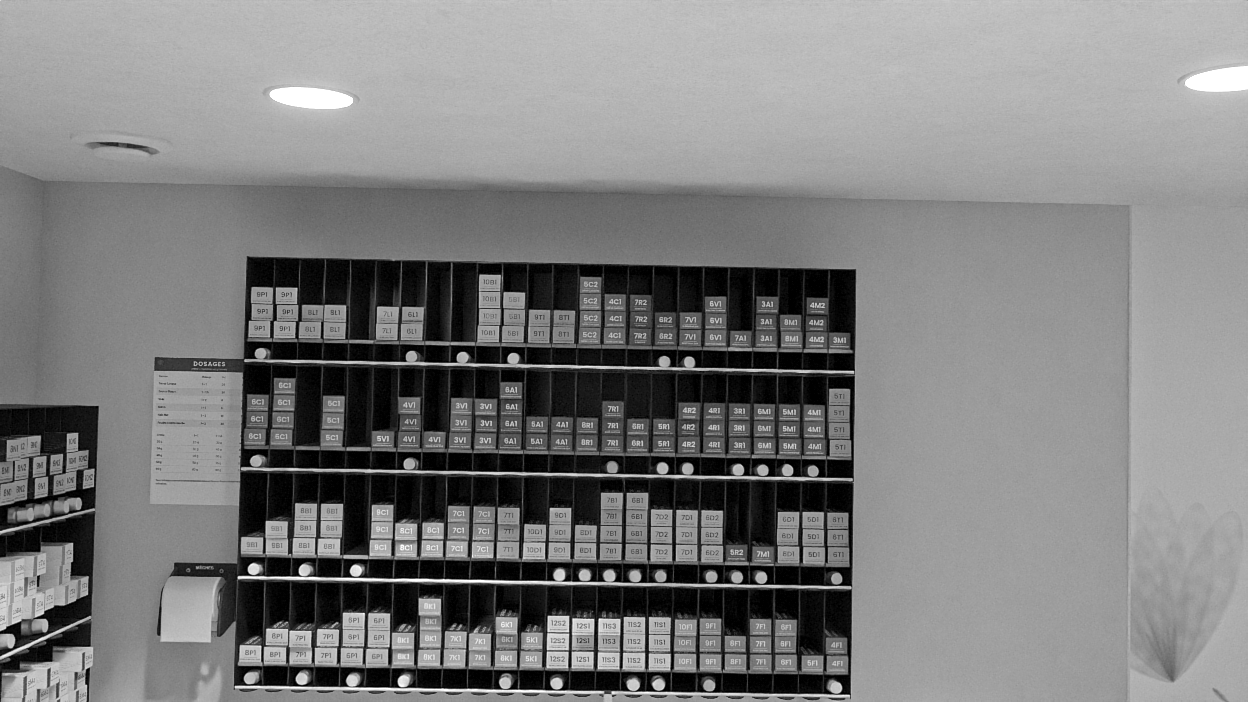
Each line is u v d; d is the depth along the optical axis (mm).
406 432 2044
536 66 1359
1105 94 1435
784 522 2057
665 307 2240
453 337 2097
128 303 2224
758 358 2240
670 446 2052
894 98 1476
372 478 2062
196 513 2212
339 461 2197
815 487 2160
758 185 2132
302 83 1458
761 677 2171
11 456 1746
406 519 2085
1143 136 1664
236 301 2228
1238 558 2246
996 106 1506
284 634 2036
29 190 2175
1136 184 2045
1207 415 2254
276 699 2203
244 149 1887
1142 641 2237
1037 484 2244
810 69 1349
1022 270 2258
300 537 2040
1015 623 2234
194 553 2210
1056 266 2260
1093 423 2250
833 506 2166
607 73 1384
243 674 2068
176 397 2217
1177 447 2251
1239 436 2254
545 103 1538
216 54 1334
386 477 2197
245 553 2032
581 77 1404
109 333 2221
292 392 2055
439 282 2220
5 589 1759
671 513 2059
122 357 2220
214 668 2203
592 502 2224
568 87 1453
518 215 2244
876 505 2237
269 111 1614
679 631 2037
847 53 1282
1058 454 2247
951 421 2245
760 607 2160
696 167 1968
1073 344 2255
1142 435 2251
